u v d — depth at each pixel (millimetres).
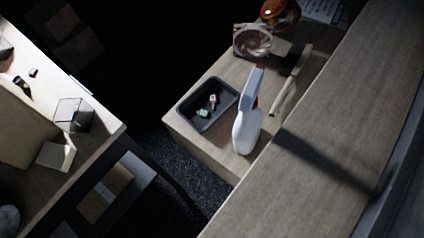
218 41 1962
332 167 453
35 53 899
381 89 516
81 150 667
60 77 814
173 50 1977
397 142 477
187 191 1426
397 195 358
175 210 1383
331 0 853
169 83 1822
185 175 1473
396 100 499
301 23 817
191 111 700
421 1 638
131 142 801
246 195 450
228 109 692
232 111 688
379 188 407
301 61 690
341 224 404
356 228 392
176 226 1340
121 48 2069
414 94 500
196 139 660
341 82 538
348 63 560
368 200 415
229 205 445
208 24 2072
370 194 420
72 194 705
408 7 629
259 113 539
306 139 486
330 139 479
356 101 511
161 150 1571
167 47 2002
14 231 553
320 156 466
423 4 631
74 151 658
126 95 1819
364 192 423
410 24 597
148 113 1718
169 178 1263
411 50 556
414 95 498
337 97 521
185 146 788
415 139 396
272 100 688
